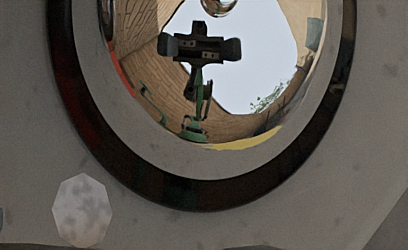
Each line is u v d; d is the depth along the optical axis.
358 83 0.226
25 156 0.219
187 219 0.223
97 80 0.194
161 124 0.186
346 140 0.226
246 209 0.224
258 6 0.181
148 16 0.180
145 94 0.184
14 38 0.218
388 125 0.227
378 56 0.227
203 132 0.186
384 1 0.226
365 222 0.228
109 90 0.191
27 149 0.219
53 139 0.220
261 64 0.183
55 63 0.214
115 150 0.213
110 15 0.183
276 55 0.183
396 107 0.227
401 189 0.230
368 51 0.226
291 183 0.225
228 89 0.183
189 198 0.216
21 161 0.219
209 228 0.224
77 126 0.215
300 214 0.226
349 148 0.226
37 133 0.219
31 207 0.220
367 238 0.230
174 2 0.179
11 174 0.219
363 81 0.226
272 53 0.183
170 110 0.184
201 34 0.180
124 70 0.184
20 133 0.219
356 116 0.226
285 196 0.225
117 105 0.192
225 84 0.182
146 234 0.222
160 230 0.223
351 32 0.220
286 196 0.225
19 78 0.218
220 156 0.192
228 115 0.184
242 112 0.185
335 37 0.199
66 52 0.211
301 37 0.185
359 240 0.228
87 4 0.190
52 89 0.219
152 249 0.223
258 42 0.182
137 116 0.189
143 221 0.222
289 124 0.195
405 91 0.227
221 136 0.187
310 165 0.226
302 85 0.189
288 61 0.185
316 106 0.203
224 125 0.185
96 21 0.187
